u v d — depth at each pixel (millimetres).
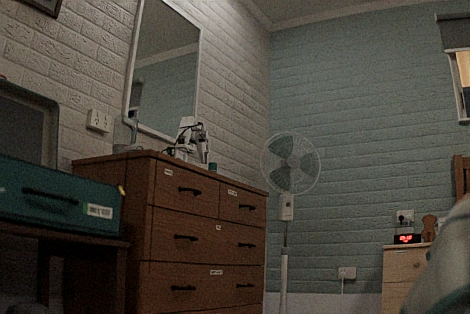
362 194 2787
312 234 2910
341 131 2975
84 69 1764
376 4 2996
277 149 2638
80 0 1754
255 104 3135
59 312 1490
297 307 2819
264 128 3229
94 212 1136
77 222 1080
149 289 1350
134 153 1461
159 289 1392
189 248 1562
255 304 1948
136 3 2093
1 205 879
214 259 1695
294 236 2978
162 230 1443
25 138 1419
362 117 2913
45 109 1548
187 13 2491
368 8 3042
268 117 3306
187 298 1516
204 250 1642
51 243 1399
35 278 1432
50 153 1504
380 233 2654
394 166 2709
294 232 2988
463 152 2458
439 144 2565
